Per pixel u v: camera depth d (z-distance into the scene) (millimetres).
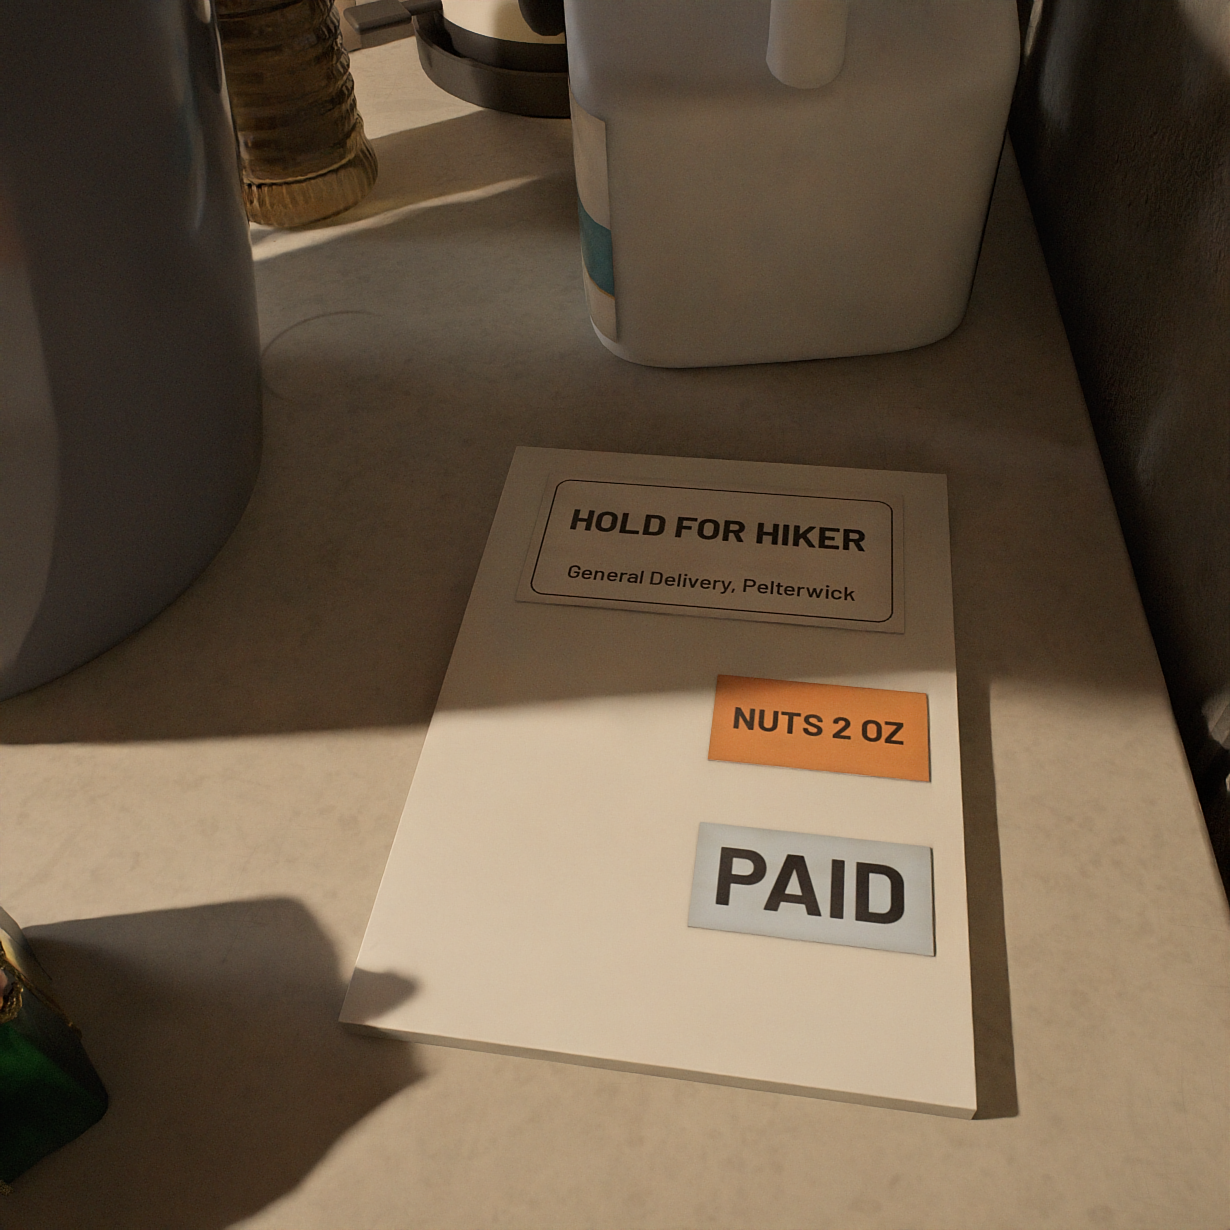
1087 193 470
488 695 339
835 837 302
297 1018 286
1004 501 392
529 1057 276
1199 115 360
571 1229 252
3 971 241
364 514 403
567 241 510
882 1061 265
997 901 297
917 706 328
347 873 312
